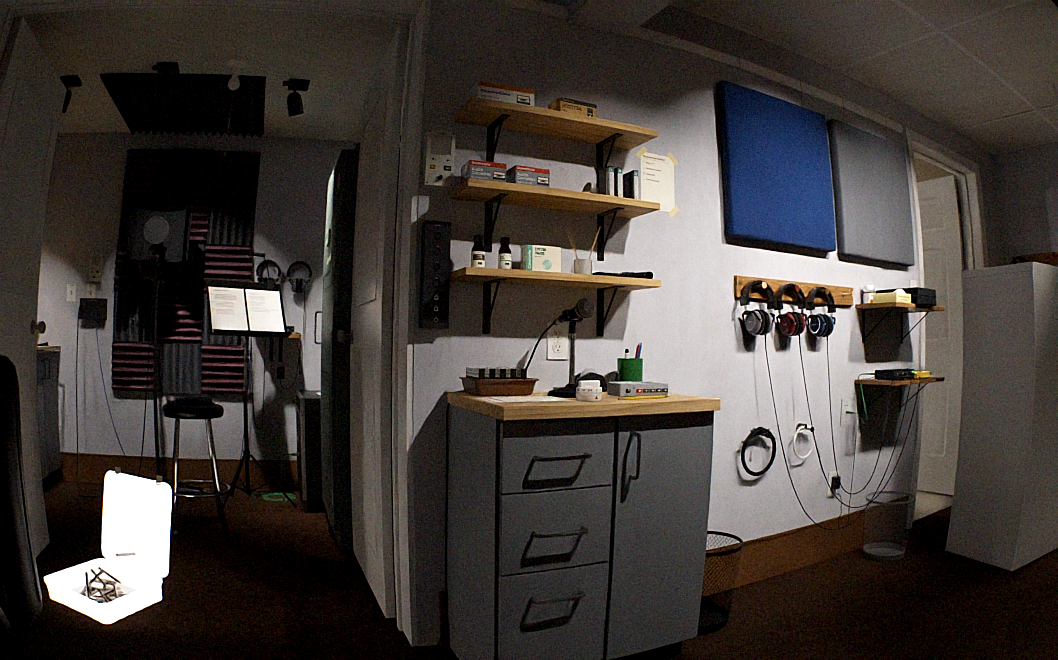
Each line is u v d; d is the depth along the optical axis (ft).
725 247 7.355
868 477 8.422
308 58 8.841
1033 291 6.199
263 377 12.320
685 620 5.324
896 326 8.747
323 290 10.425
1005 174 10.516
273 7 5.891
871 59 7.868
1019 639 4.306
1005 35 6.069
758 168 7.409
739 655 5.420
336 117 11.578
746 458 7.414
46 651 4.105
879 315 8.560
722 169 7.362
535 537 4.777
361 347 7.640
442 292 5.878
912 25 6.597
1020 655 3.996
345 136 12.762
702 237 7.223
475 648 5.108
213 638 5.347
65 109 8.186
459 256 6.107
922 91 8.584
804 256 7.904
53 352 10.270
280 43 8.227
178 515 9.524
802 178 7.727
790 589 7.043
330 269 9.392
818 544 7.924
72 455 10.567
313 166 12.806
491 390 5.554
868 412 8.410
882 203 8.459
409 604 5.829
